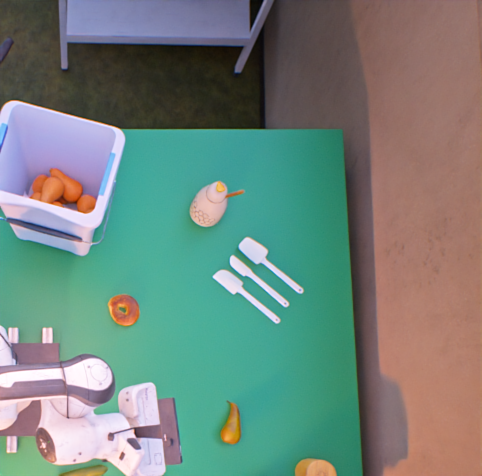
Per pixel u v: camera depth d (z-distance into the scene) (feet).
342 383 4.561
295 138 4.813
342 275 4.668
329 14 5.786
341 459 4.488
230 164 4.787
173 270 4.678
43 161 4.354
